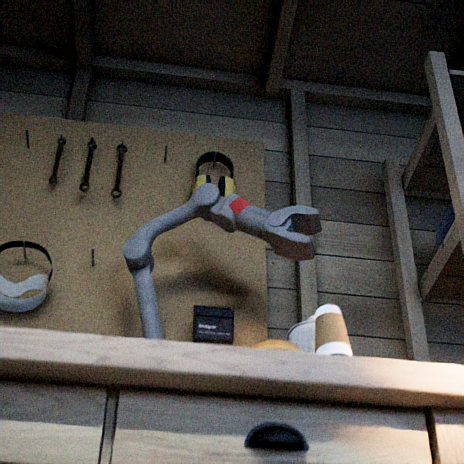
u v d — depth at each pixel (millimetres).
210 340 1720
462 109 1943
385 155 2344
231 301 1873
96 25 2259
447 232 1903
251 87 2386
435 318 2014
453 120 1748
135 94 2341
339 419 1131
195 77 2357
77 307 1800
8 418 1058
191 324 1819
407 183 2109
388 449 1114
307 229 1692
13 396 1078
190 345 1104
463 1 2176
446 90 1807
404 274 1958
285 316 1949
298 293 1971
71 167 2048
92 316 1792
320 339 1187
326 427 1120
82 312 1795
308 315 1904
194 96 2374
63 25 2261
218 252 1954
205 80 2365
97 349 1078
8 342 1065
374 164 2315
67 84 2323
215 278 1906
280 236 1632
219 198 1773
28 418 1062
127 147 2120
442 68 1854
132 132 2156
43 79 2321
